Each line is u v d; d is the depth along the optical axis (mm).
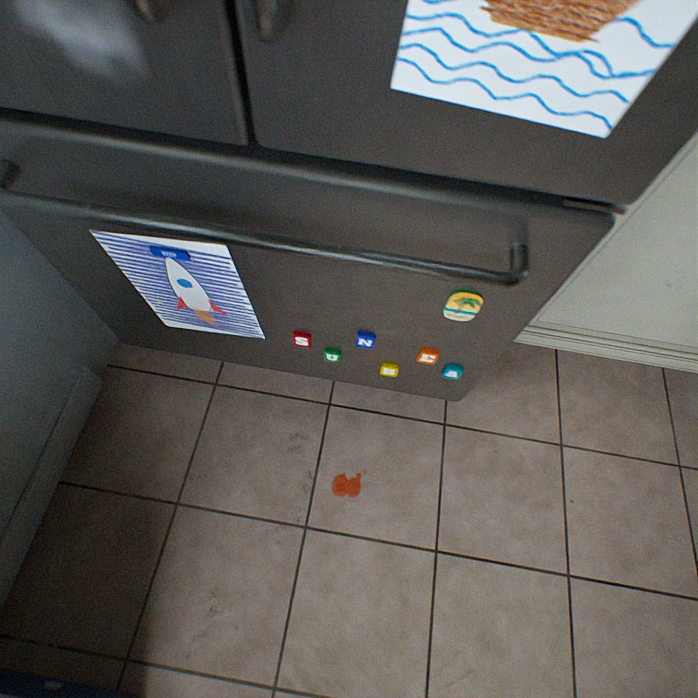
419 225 518
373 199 494
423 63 353
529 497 1024
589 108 363
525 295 604
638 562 974
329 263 614
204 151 483
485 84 360
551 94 358
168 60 388
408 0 317
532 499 1022
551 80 348
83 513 960
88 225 628
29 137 496
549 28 317
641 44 316
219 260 651
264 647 869
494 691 857
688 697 869
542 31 319
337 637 883
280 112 415
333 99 395
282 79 386
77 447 1021
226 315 805
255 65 379
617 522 1009
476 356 788
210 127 444
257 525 967
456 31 329
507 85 357
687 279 765
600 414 1125
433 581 938
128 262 698
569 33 318
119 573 913
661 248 712
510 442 1080
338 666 862
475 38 331
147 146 485
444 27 328
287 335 839
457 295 623
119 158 502
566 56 331
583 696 861
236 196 526
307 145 444
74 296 945
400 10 323
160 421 1058
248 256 631
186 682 839
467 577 943
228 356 984
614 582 955
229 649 865
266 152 486
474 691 855
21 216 636
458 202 479
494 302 631
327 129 423
